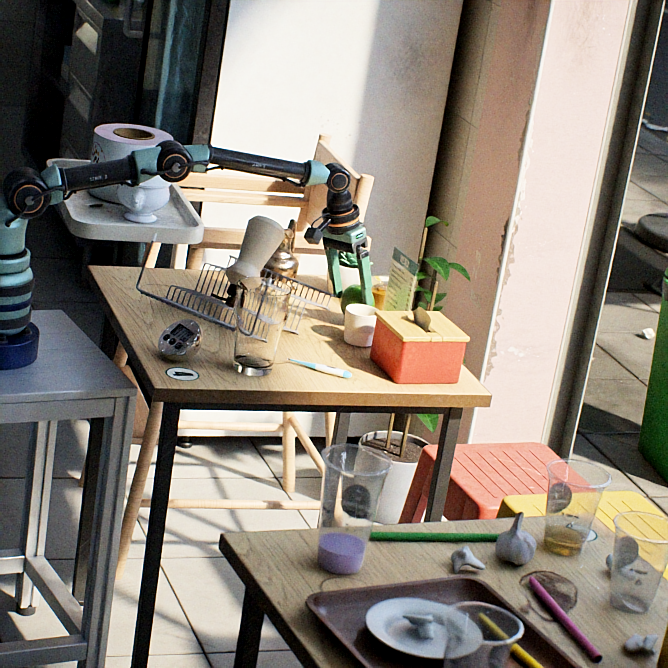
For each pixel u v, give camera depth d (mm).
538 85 3968
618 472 4738
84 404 3058
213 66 4106
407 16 4211
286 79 4172
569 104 4012
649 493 4635
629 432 5028
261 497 4270
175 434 2993
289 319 3323
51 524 3970
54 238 5895
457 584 2385
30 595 3565
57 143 6297
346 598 2303
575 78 3993
